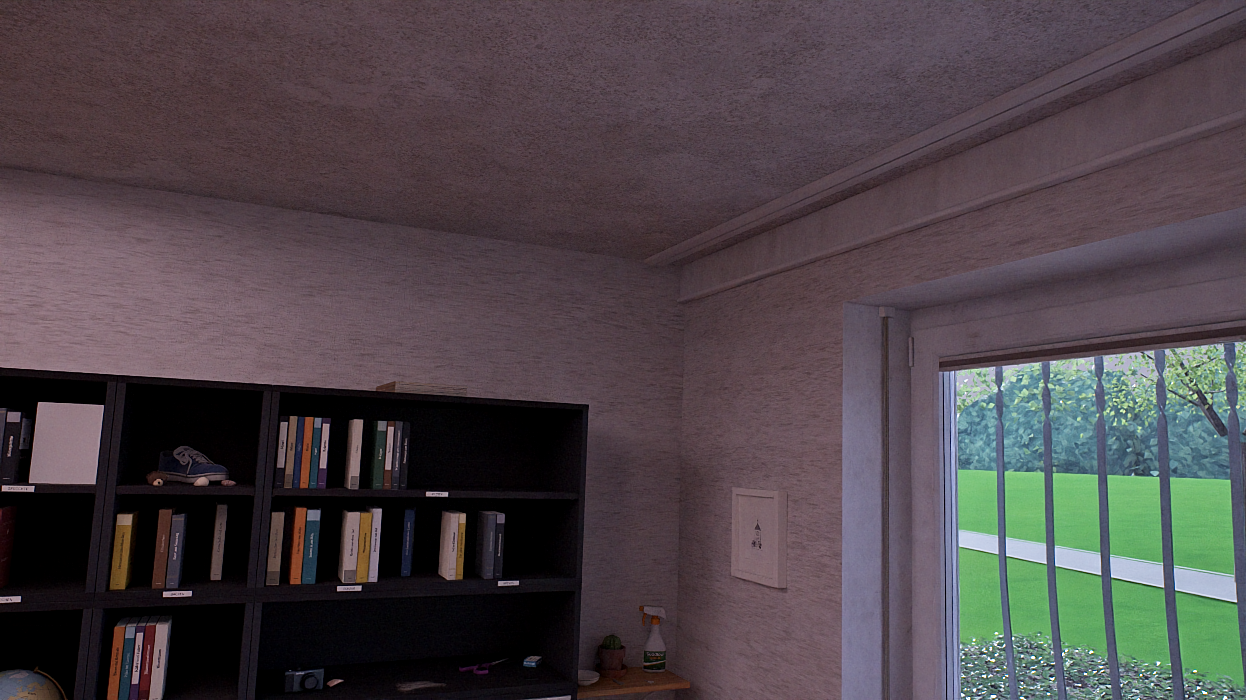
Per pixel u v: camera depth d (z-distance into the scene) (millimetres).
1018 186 1747
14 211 2272
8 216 2265
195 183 2352
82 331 2314
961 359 2190
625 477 2974
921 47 1446
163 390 2252
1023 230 1769
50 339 2280
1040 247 1727
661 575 2999
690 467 3005
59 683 2035
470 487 2571
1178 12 1308
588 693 2596
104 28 1481
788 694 2378
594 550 2899
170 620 2075
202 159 2150
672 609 3005
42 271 2287
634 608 2942
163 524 2030
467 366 2767
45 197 2306
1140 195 1538
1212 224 1476
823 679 2244
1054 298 1968
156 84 1706
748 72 1561
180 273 2430
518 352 2847
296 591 2114
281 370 2522
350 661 2510
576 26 1416
